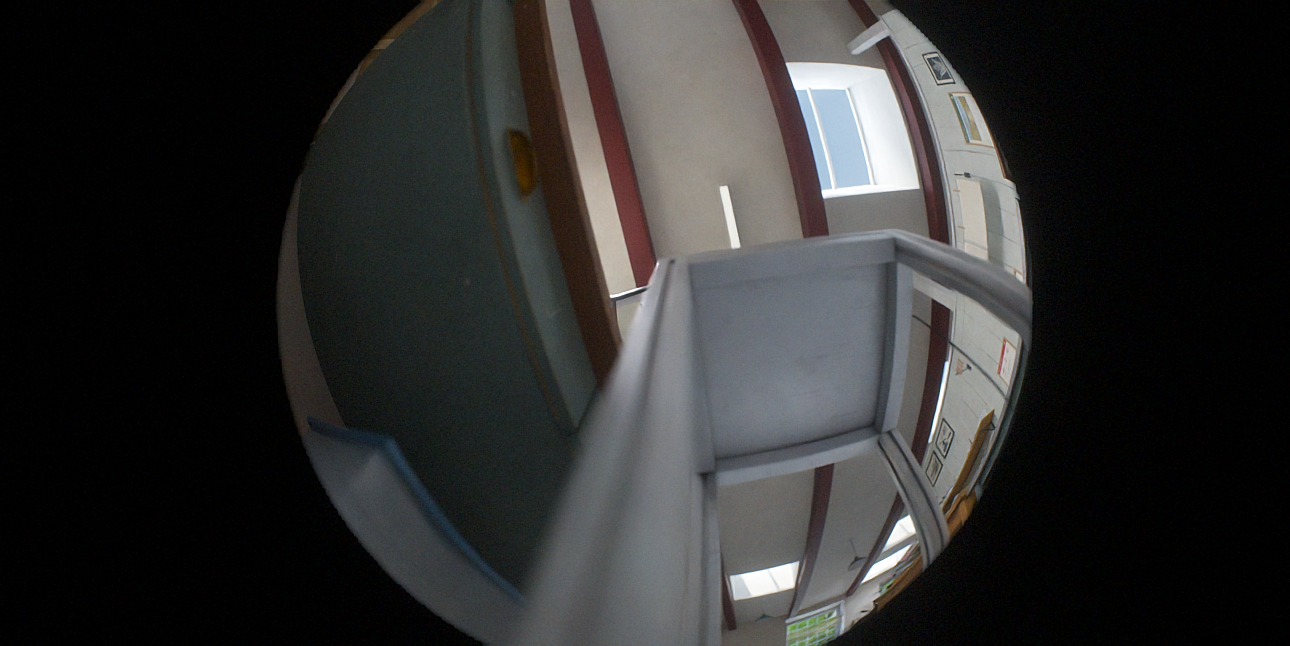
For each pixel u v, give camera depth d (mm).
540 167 471
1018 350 524
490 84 336
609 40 2190
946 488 1534
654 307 305
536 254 427
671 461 122
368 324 413
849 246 443
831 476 2935
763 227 2528
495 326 388
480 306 383
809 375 542
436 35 281
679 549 85
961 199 1221
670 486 109
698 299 522
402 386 437
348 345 435
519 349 393
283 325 345
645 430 155
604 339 536
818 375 541
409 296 390
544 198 483
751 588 4262
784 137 2264
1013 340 913
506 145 377
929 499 322
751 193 2467
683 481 116
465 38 291
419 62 295
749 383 554
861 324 510
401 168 342
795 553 3590
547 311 431
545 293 435
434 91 310
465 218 355
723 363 547
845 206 2413
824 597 4205
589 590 72
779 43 2074
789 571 4359
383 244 373
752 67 2175
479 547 556
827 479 2948
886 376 510
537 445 433
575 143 2462
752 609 4258
